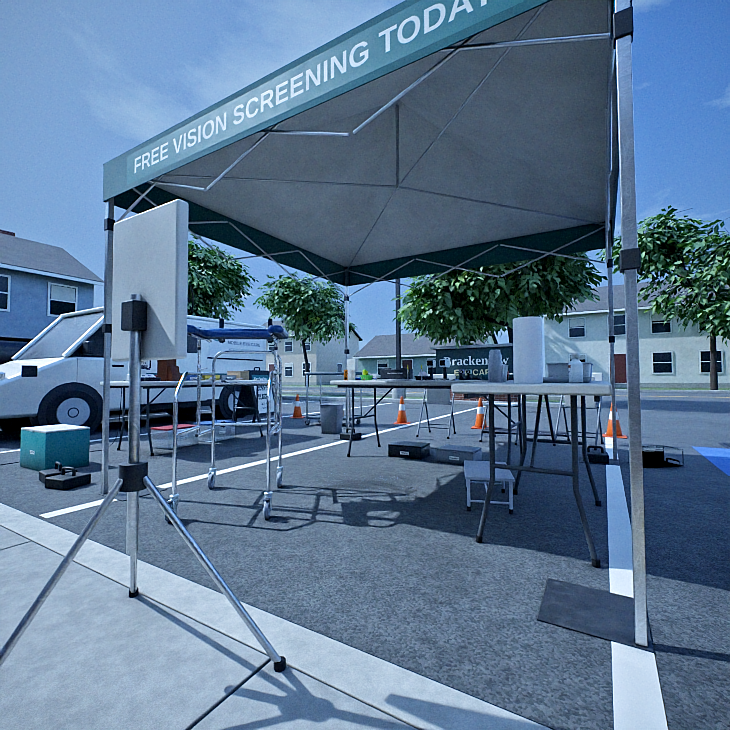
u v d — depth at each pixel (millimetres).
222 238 3574
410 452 3766
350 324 31267
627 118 1175
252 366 8009
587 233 3849
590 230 3837
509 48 1755
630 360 1158
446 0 1465
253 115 1975
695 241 22175
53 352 5597
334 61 1724
